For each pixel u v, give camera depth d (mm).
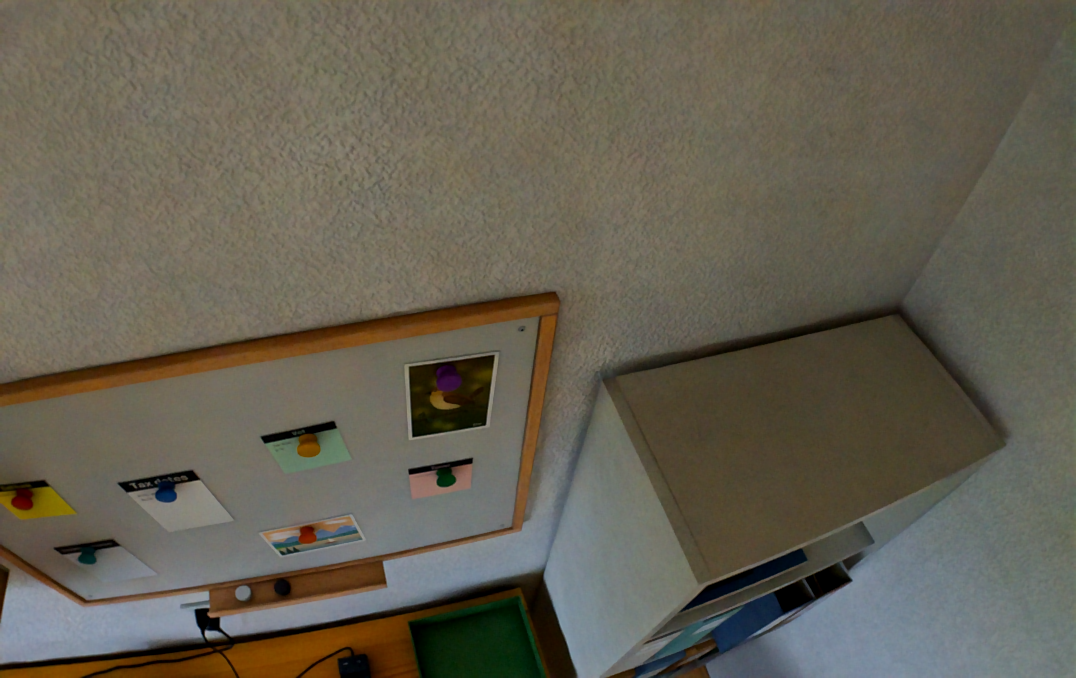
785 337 824
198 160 381
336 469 707
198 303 474
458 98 414
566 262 576
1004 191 650
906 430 685
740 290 700
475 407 691
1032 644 649
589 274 599
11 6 257
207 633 1071
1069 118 535
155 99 337
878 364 767
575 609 1021
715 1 406
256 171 405
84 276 412
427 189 466
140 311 458
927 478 632
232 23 321
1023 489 672
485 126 439
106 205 378
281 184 420
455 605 1224
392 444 701
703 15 413
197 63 331
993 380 713
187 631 1038
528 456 810
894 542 938
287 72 358
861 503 606
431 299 559
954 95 550
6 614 798
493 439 759
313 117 389
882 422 692
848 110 527
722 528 580
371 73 379
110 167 358
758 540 571
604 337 686
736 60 452
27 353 443
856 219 666
